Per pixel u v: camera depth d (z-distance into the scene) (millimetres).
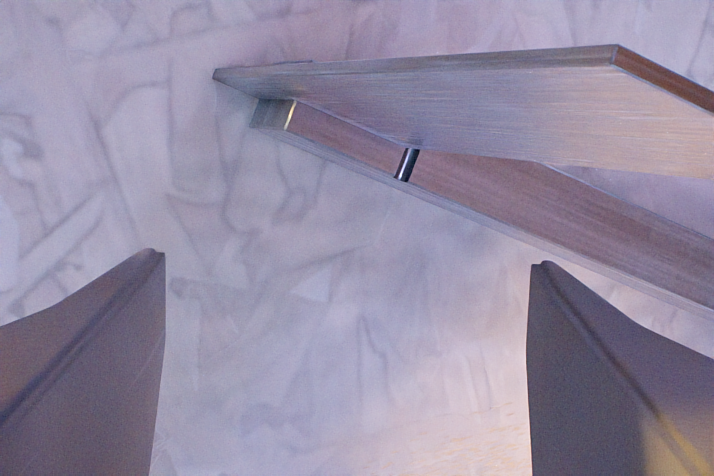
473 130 265
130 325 138
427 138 305
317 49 363
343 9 364
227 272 361
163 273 157
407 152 343
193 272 358
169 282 356
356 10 366
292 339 370
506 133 253
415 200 378
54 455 111
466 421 392
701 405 108
